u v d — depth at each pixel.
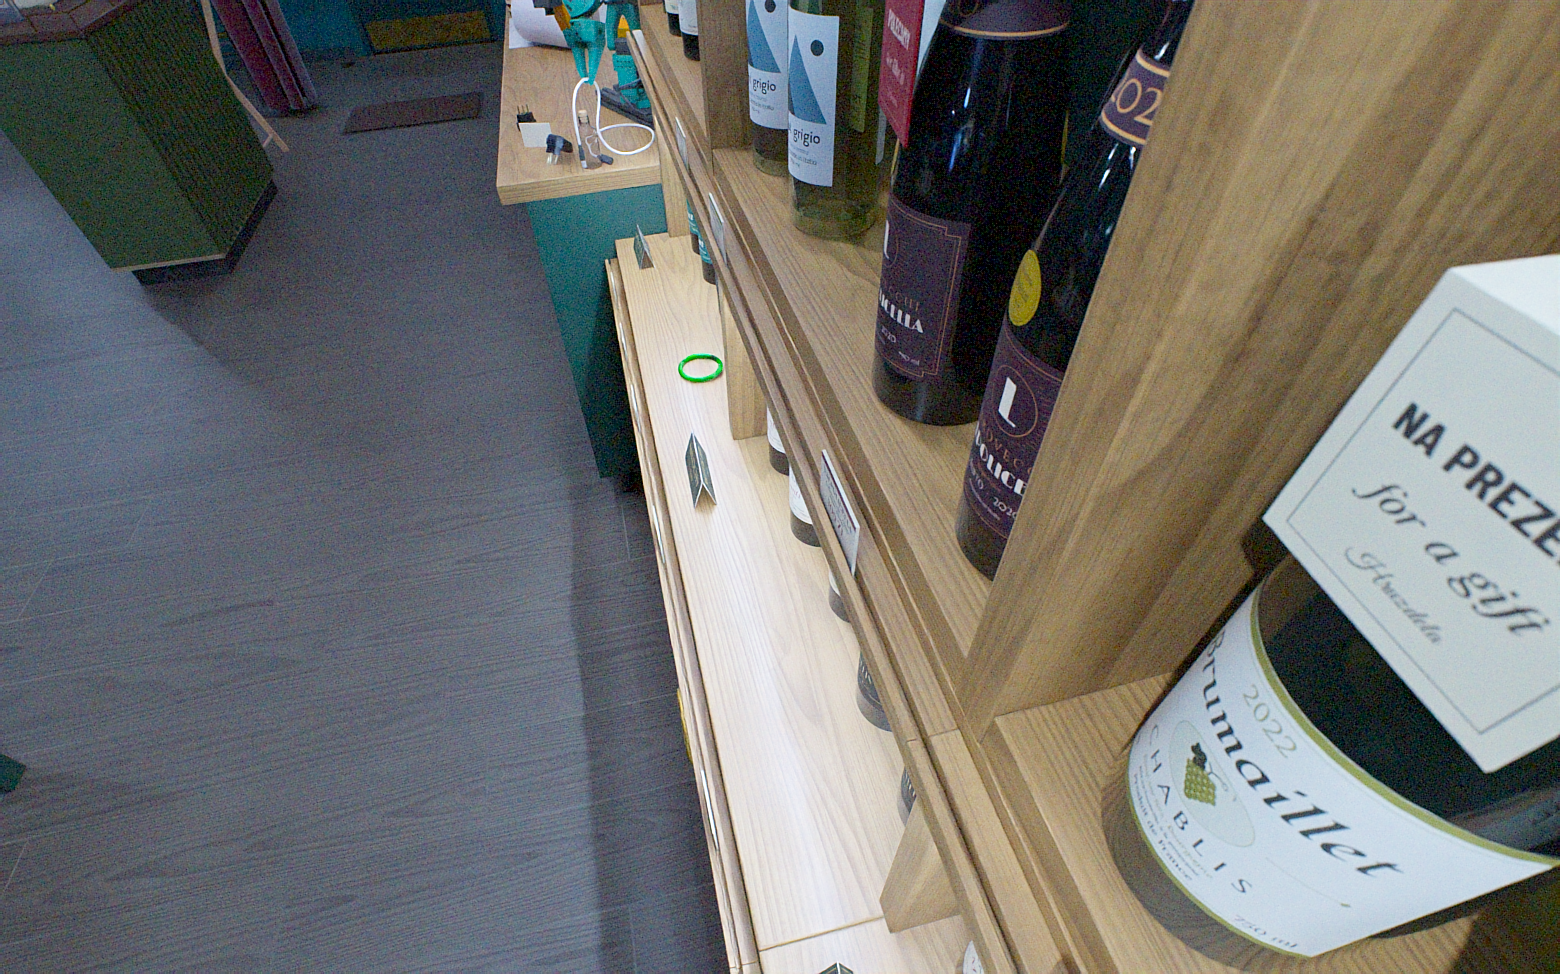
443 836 1.389
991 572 0.338
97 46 2.397
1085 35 0.611
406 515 1.987
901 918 0.557
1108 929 0.243
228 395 2.407
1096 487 0.197
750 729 0.726
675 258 1.395
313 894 1.326
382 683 1.627
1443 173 0.144
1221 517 0.223
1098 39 0.596
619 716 1.550
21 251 3.215
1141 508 0.209
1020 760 0.284
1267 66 0.123
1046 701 0.299
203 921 1.303
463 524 1.956
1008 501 0.304
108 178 2.643
